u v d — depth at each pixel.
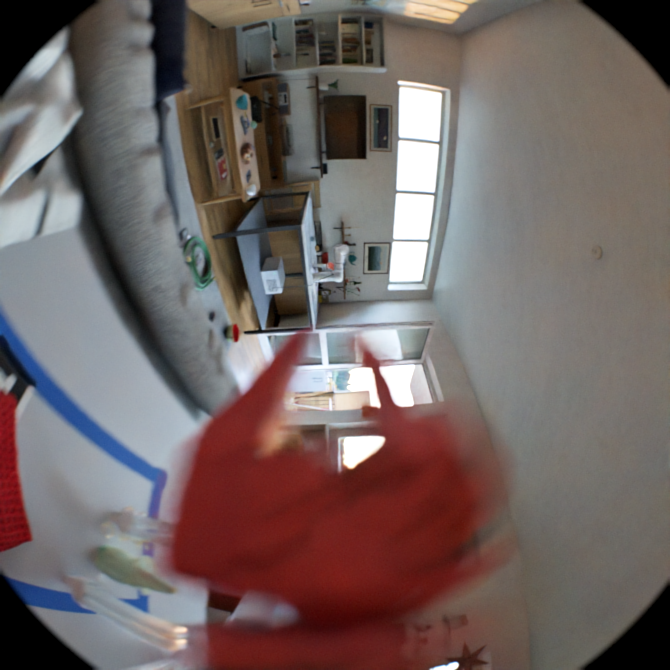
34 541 0.063
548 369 1.922
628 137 0.574
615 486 0.915
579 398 1.494
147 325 0.471
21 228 0.094
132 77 0.171
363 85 2.483
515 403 2.441
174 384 0.598
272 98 2.432
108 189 0.258
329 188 3.598
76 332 0.192
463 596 1.566
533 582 1.353
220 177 1.868
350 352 0.112
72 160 0.208
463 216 3.361
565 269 1.618
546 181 1.587
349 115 2.679
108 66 0.121
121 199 0.280
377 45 1.991
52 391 0.150
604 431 1.167
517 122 1.650
